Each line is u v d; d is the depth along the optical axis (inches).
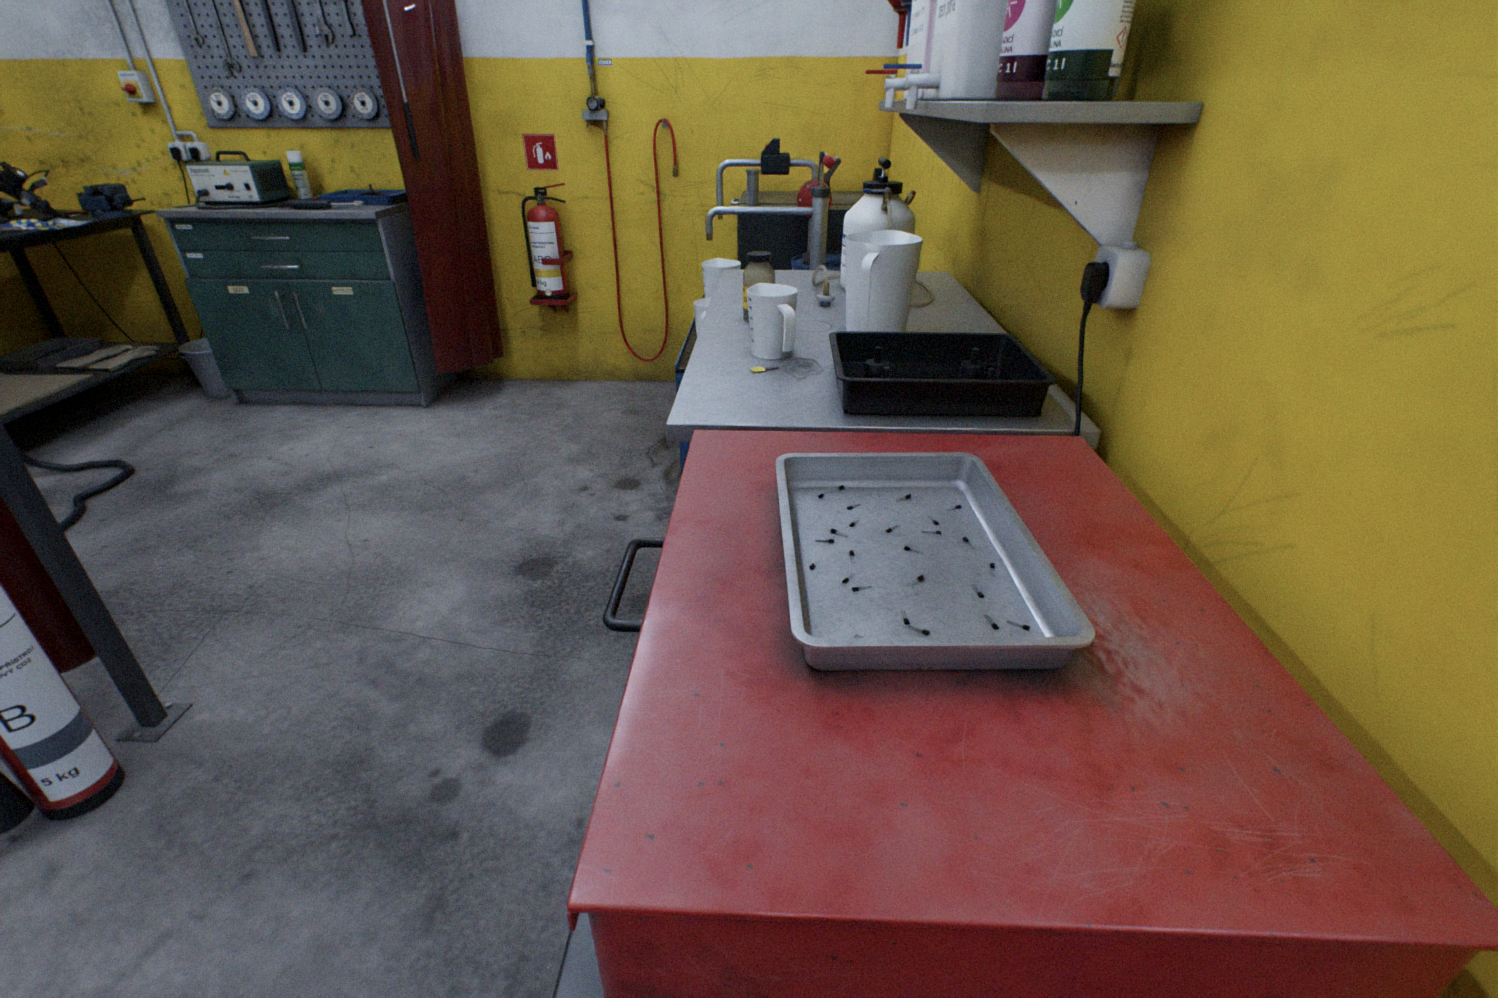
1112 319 40.61
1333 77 24.66
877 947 16.60
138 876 54.14
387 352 129.81
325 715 68.26
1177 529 33.63
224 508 102.72
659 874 16.68
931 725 20.64
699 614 25.08
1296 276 26.23
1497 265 18.90
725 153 127.13
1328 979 16.48
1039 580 25.08
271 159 130.78
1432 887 16.40
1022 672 22.54
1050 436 38.28
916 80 44.93
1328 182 24.79
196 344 141.14
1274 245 27.43
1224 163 30.64
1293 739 20.19
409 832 57.38
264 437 124.23
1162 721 20.77
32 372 128.56
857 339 48.57
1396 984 16.46
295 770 62.67
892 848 17.26
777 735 20.32
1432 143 20.86
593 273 138.65
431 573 88.66
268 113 125.48
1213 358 31.13
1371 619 22.64
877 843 17.37
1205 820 17.92
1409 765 21.19
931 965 16.89
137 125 128.87
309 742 65.40
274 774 62.30
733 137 125.80
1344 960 16.07
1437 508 20.46
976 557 27.91
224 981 47.70
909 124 65.81
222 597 84.40
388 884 53.58
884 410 41.57
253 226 120.44
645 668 22.70
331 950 49.43
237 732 66.43
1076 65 32.91
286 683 71.99
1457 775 19.70
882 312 53.36
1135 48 38.60
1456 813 19.71
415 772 62.49
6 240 109.57
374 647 76.71
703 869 16.79
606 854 17.12
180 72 124.34
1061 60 33.27
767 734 20.35
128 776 62.12
